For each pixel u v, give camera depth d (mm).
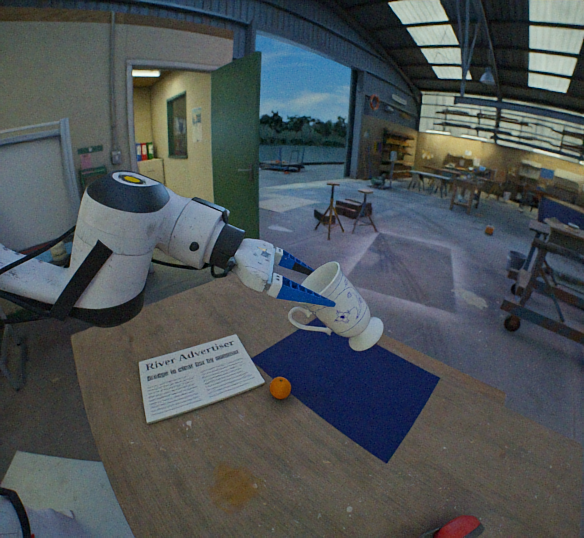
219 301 906
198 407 521
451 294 2444
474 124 10323
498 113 9101
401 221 4697
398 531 309
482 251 3613
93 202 204
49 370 1245
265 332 778
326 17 5999
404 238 3851
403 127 10932
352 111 8673
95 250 211
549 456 378
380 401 568
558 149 8039
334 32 6312
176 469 388
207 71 2161
